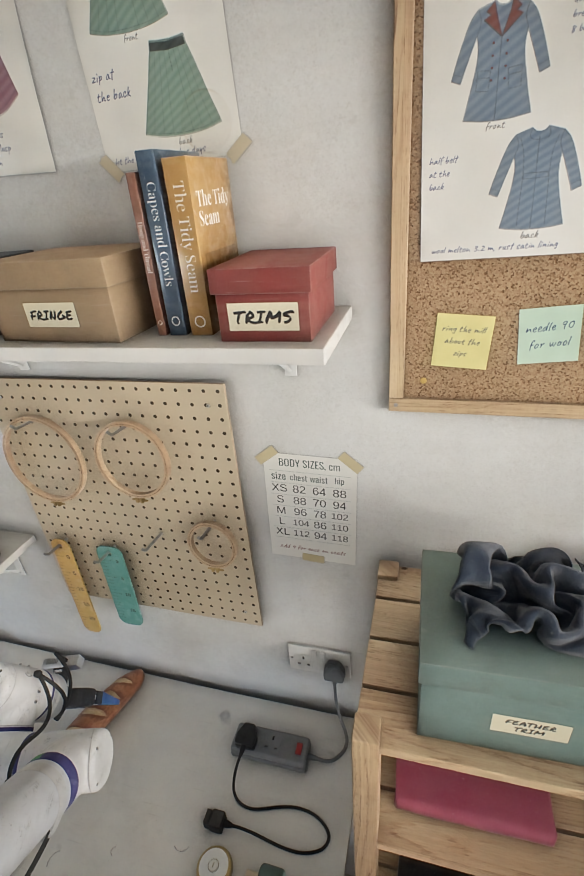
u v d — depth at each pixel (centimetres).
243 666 118.6
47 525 108.1
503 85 51.3
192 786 103.4
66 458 95.7
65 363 87.2
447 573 64.1
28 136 68.4
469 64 51.2
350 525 87.7
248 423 82.9
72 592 113.5
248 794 101.2
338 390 75.5
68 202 72.0
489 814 71.7
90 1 58.4
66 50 62.0
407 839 72.0
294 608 103.0
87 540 106.8
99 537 105.1
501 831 70.5
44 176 71.0
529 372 65.4
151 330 64.7
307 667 110.5
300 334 54.1
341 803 98.3
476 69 51.3
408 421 74.9
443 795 74.6
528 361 64.6
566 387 65.0
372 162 59.1
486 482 76.4
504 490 76.2
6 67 64.6
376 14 52.1
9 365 91.0
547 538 78.4
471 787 75.1
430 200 58.4
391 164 58.7
